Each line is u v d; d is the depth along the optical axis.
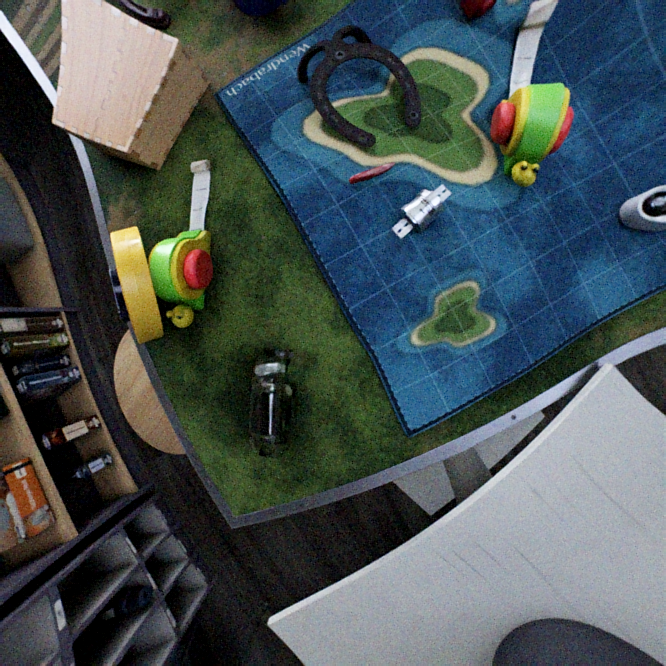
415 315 0.287
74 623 0.918
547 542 0.255
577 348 0.261
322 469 0.317
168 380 0.344
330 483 0.316
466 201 0.271
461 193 0.272
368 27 0.271
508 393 0.278
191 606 1.223
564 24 0.240
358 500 1.245
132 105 0.266
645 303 0.244
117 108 0.270
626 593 0.246
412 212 0.255
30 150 1.495
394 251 0.287
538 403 0.271
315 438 0.316
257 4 0.286
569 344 0.262
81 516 1.252
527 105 0.197
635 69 0.234
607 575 0.247
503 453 1.110
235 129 0.305
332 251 0.296
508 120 0.213
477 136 0.263
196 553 1.393
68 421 1.392
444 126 0.268
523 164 0.220
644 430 0.233
